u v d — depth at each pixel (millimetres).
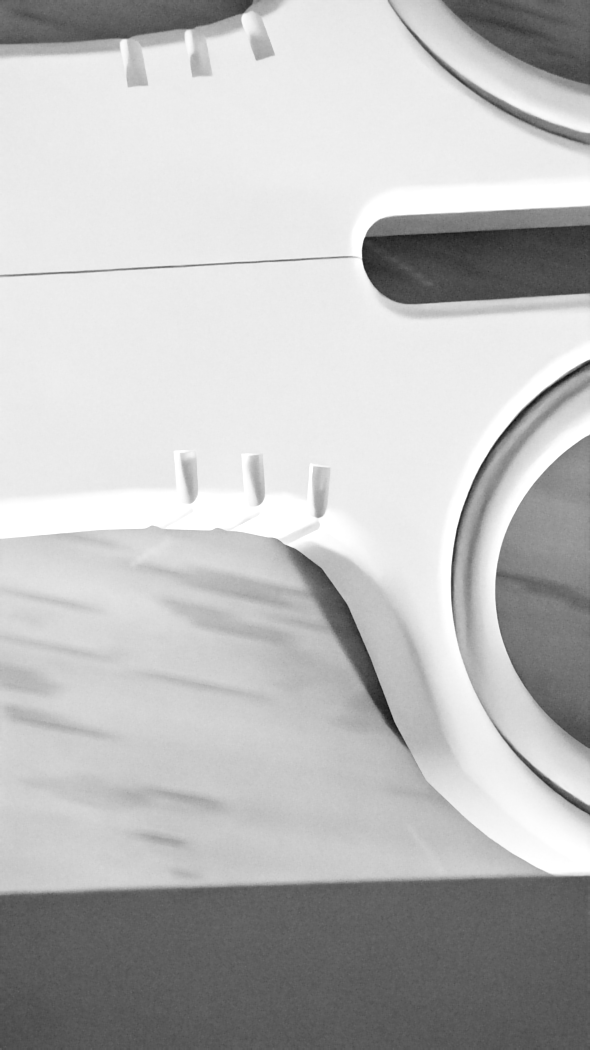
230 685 152
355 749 154
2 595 149
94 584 150
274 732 152
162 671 151
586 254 163
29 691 148
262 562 154
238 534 153
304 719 153
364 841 153
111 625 150
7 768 147
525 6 164
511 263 161
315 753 153
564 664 158
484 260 161
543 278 162
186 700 151
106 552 151
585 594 160
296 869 151
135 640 151
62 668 149
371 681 155
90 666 150
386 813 154
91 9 156
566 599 159
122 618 151
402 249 159
